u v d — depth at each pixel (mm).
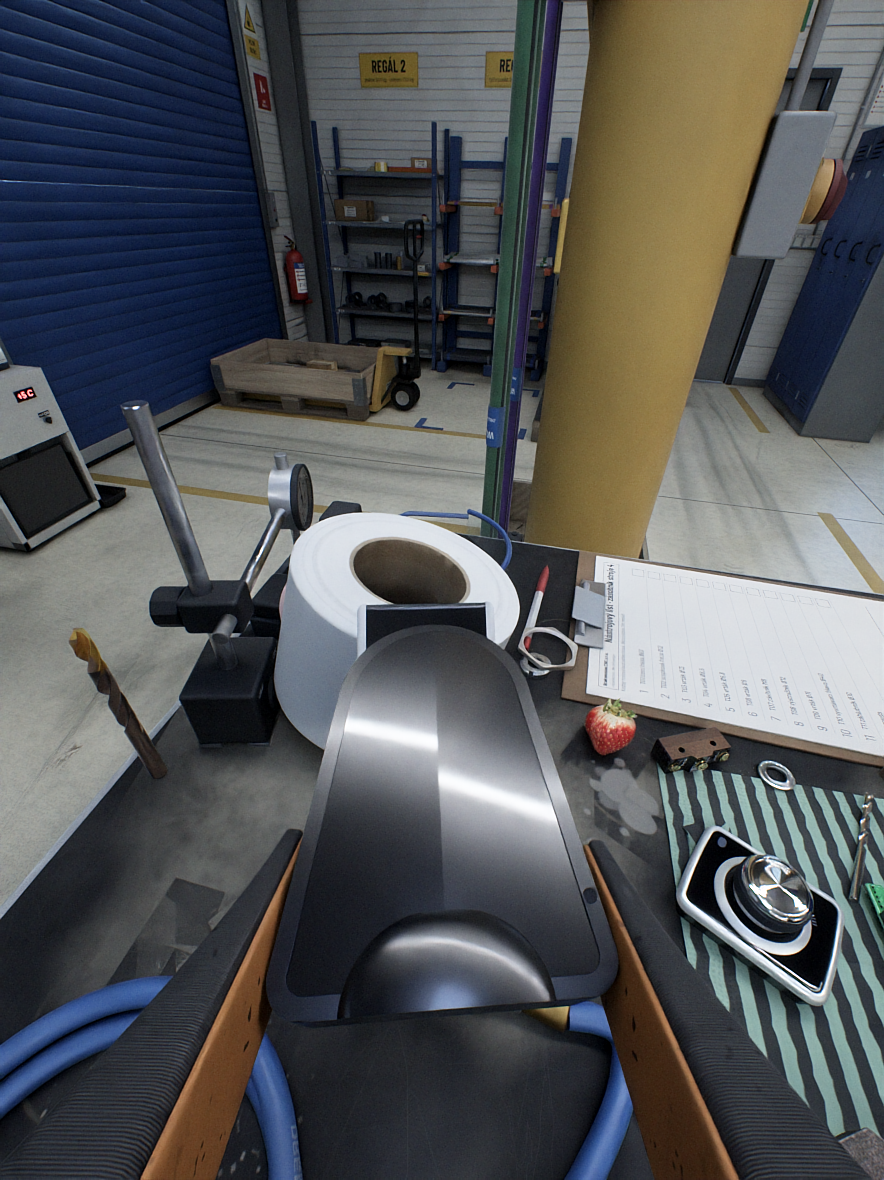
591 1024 233
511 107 542
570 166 4159
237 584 316
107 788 338
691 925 278
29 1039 220
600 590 511
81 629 265
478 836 94
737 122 550
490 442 764
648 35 522
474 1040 239
